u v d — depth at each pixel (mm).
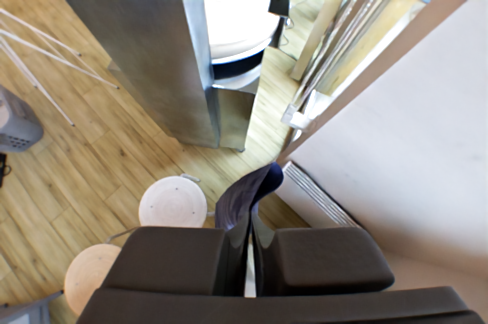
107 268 633
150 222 700
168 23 293
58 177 1086
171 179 755
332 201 720
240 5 520
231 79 578
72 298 589
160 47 349
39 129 1108
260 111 1406
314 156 621
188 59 376
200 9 329
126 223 1078
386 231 622
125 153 1189
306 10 1831
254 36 500
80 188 1090
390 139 346
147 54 372
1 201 995
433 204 375
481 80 185
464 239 373
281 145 1353
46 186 1060
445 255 464
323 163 611
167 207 724
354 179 543
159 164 1201
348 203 688
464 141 244
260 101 1430
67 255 980
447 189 322
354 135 413
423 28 207
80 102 1238
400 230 550
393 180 420
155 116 862
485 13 148
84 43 1375
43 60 1287
